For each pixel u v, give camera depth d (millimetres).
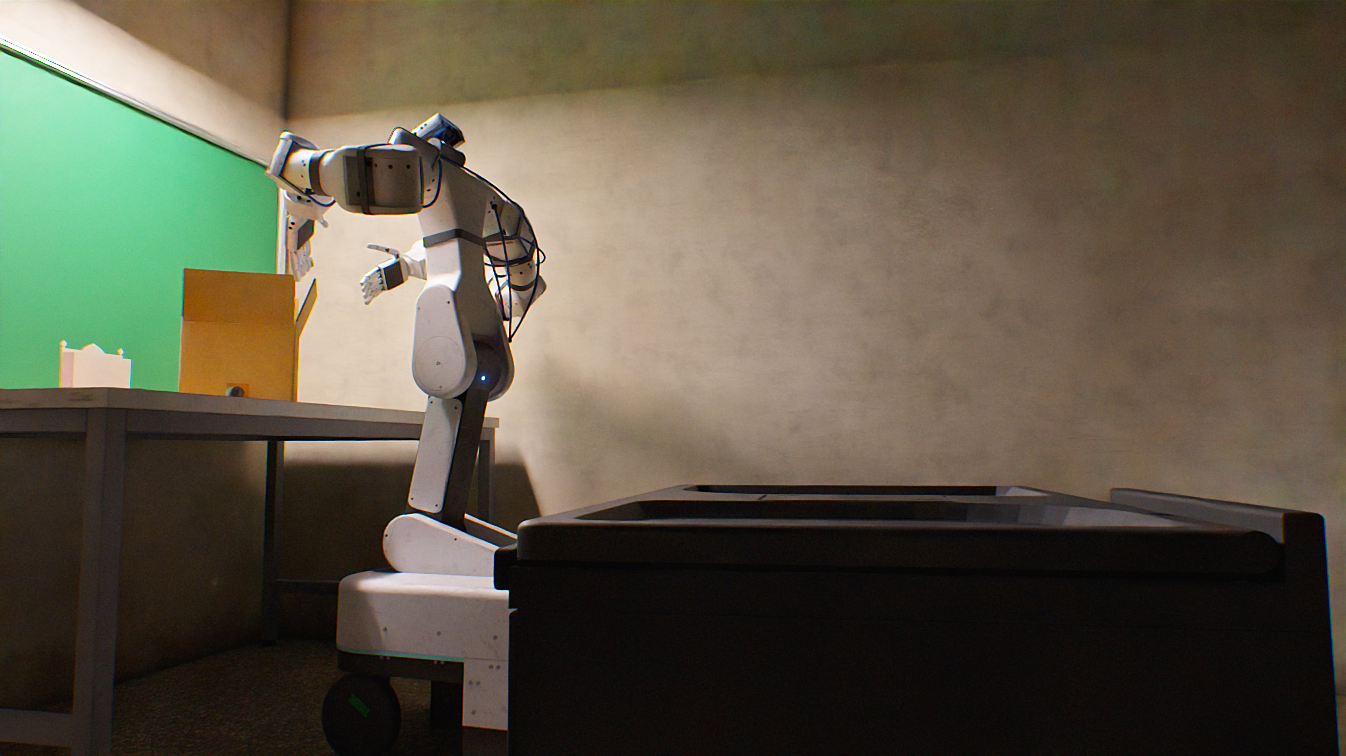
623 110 3057
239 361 2183
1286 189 2576
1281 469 2522
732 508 631
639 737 431
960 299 2756
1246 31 2634
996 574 412
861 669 416
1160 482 2589
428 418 2129
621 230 3024
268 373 2204
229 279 2169
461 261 2138
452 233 2143
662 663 432
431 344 2080
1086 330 2667
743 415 2879
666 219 2991
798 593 423
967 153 2787
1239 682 389
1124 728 395
